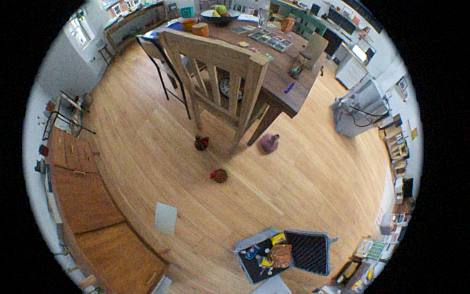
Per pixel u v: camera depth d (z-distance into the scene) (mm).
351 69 1011
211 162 1072
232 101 436
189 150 1096
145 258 544
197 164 1066
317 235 489
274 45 475
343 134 1177
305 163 1077
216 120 1172
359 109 718
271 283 661
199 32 409
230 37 495
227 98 696
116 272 246
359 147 1138
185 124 1159
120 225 632
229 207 978
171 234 894
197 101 717
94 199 550
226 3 1788
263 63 203
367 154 1111
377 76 709
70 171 432
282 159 1086
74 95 1015
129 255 456
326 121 1211
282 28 536
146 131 1139
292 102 387
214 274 787
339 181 1021
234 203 987
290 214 954
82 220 313
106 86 1359
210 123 1163
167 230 902
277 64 441
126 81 1349
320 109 1253
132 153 1078
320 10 663
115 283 164
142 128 1148
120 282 199
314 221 920
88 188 555
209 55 263
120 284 185
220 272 796
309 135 1154
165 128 1147
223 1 1746
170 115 1184
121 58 1570
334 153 1107
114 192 964
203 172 1050
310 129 1173
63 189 280
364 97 655
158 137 1124
